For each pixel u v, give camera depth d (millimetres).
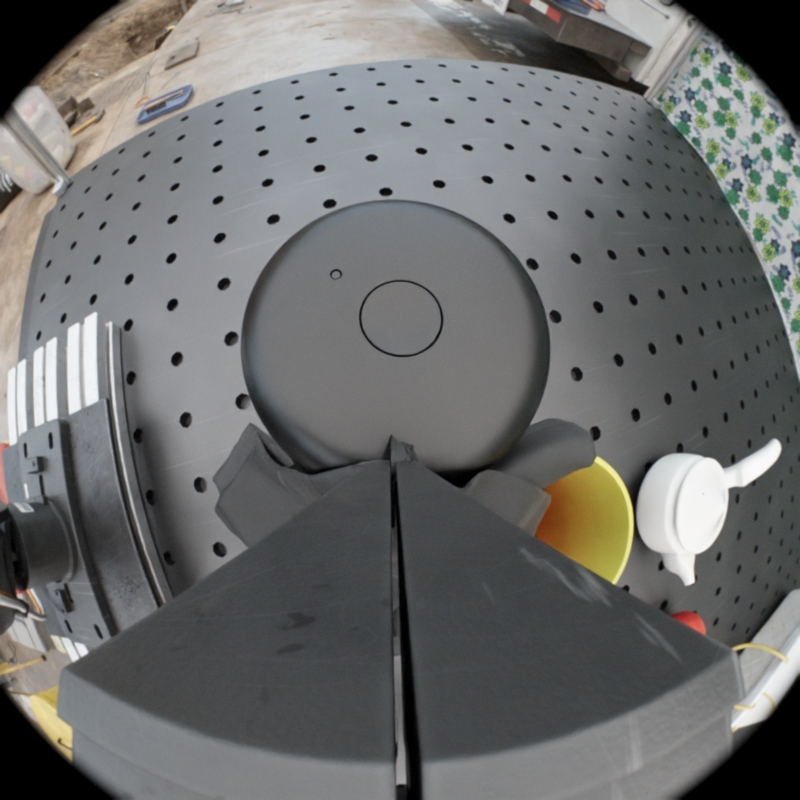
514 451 139
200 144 293
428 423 113
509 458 134
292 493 130
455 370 116
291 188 286
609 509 147
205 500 240
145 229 272
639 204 318
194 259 269
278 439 116
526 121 328
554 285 286
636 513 249
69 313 253
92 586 170
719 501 186
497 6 979
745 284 323
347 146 298
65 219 270
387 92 319
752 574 257
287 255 120
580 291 288
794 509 277
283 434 113
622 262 298
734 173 314
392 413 113
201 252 271
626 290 293
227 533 238
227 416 251
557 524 195
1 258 1120
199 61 1453
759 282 331
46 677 757
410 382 115
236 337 273
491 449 116
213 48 1494
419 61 338
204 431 248
